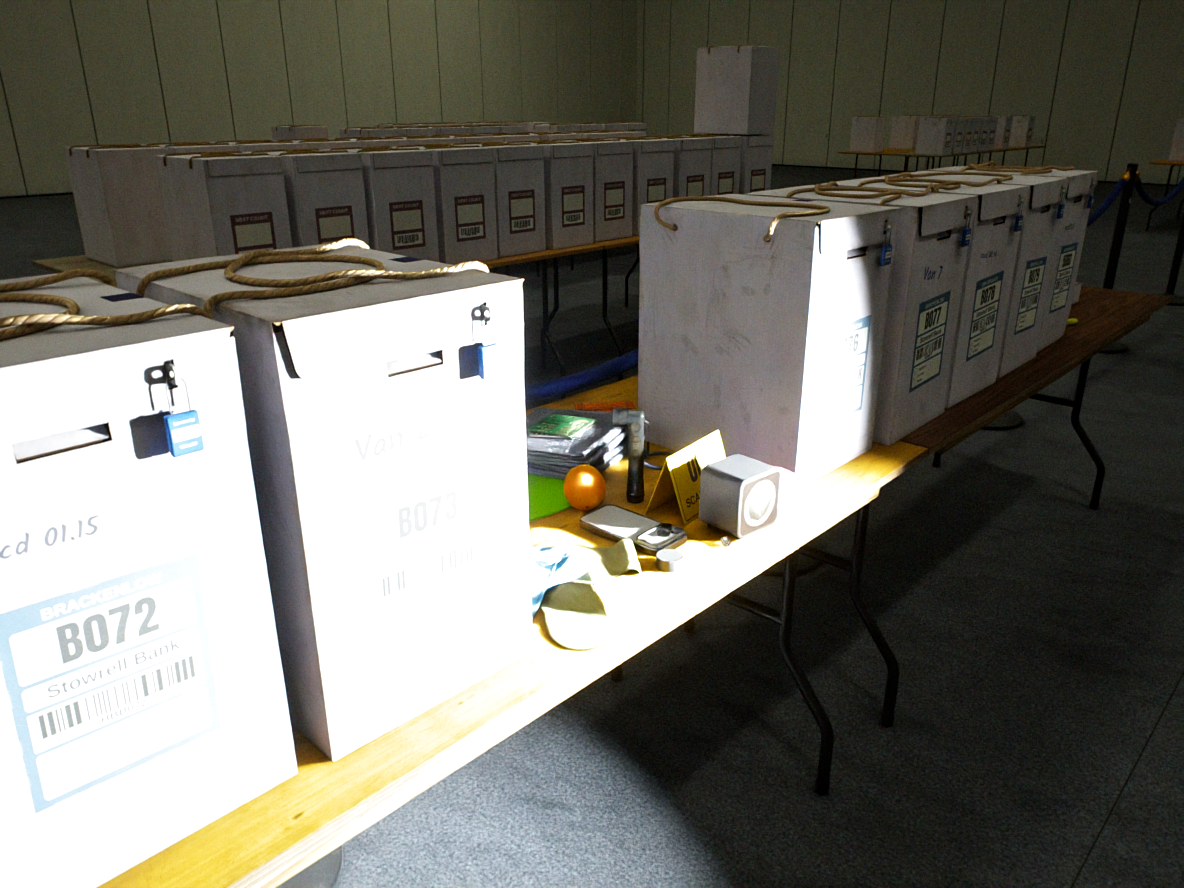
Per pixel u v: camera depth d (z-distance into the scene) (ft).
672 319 4.937
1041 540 9.275
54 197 42.981
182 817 2.435
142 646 2.232
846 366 4.736
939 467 11.135
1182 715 6.621
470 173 10.918
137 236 11.024
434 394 2.669
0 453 1.897
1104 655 7.341
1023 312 6.613
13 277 23.236
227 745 2.485
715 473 4.100
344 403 2.452
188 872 2.341
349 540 2.576
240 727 2.502
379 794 2.623
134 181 10.848
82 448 2.016
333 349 2.368
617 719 6.574
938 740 6.359
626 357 6.579
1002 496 10.314
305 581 2.528
